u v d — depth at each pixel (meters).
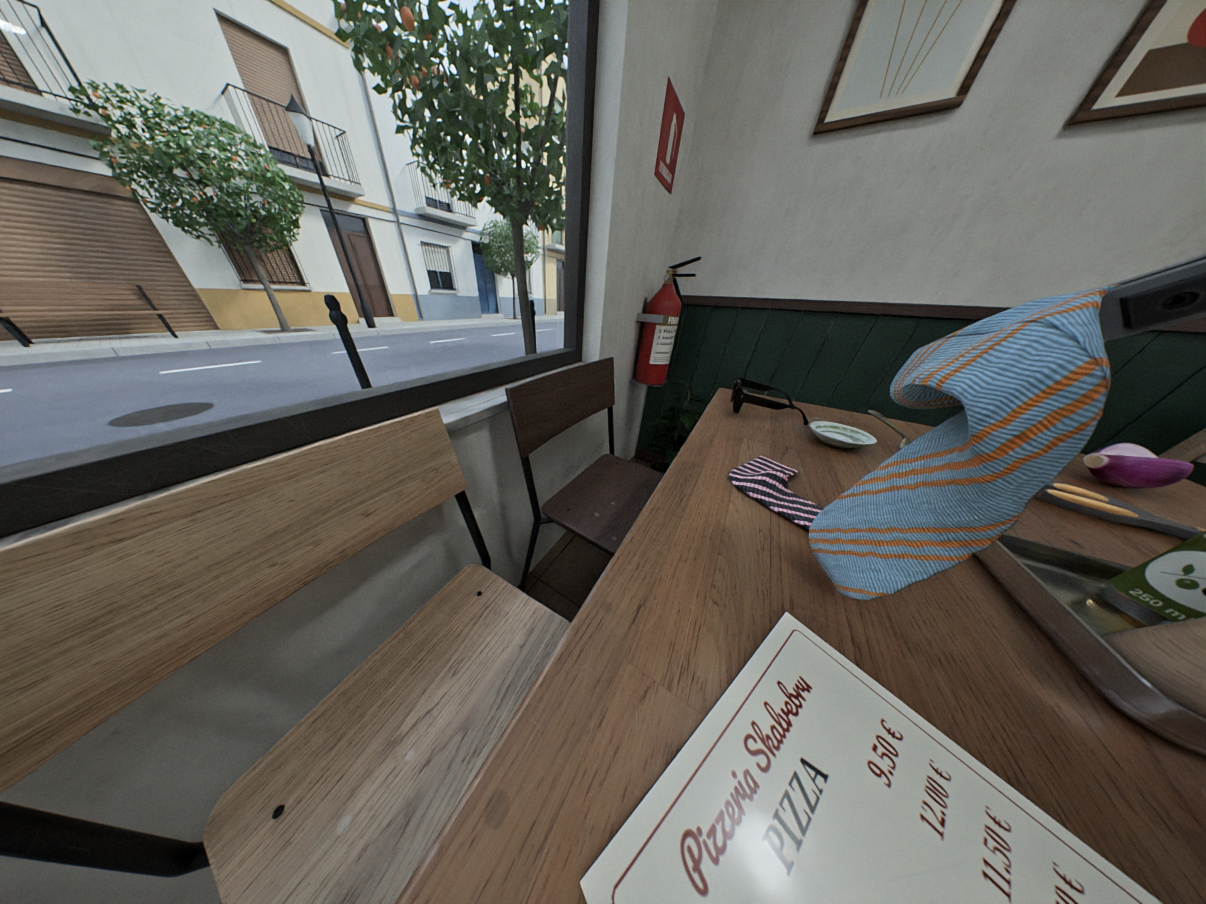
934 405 0.166
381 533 0.390
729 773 0.137
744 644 0.192
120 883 0.319
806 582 0.238
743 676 0.173
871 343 0.999
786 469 0.390
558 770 0.137
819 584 0.237
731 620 0.207
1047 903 0.108
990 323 0.139
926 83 0.730
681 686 0.170
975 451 0.127
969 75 0.688
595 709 0.158
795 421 0.575
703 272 1.187
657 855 0.115
